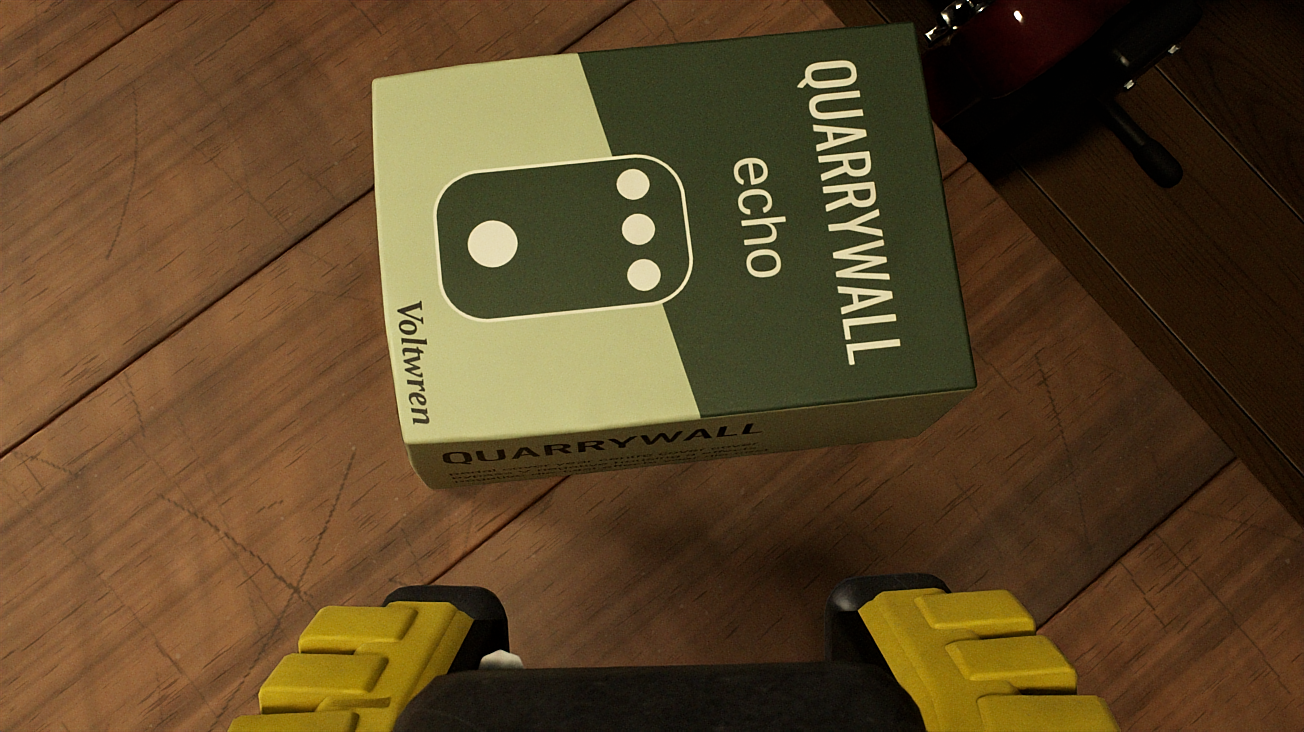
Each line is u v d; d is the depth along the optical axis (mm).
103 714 372
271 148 409
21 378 392
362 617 145
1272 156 1235
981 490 391
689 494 389
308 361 395
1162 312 1200
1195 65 1253
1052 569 387
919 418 361
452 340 330
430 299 332
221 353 395
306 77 415
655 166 341
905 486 391
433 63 417
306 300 399
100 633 377
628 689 59
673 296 334
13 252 400
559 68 346
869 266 336
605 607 382
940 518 389
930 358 332
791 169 342
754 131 344
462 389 328
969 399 397
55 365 393
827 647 152
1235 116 1243
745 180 341
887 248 338
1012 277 406
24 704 372
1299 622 385
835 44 349
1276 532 391
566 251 336
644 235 337
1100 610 385
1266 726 379
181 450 388
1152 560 388
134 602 379
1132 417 397
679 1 423
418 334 330
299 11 420
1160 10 847
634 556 385
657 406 327
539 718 57
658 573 384
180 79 414
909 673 133
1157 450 395
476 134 342
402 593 151
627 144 342
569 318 332
